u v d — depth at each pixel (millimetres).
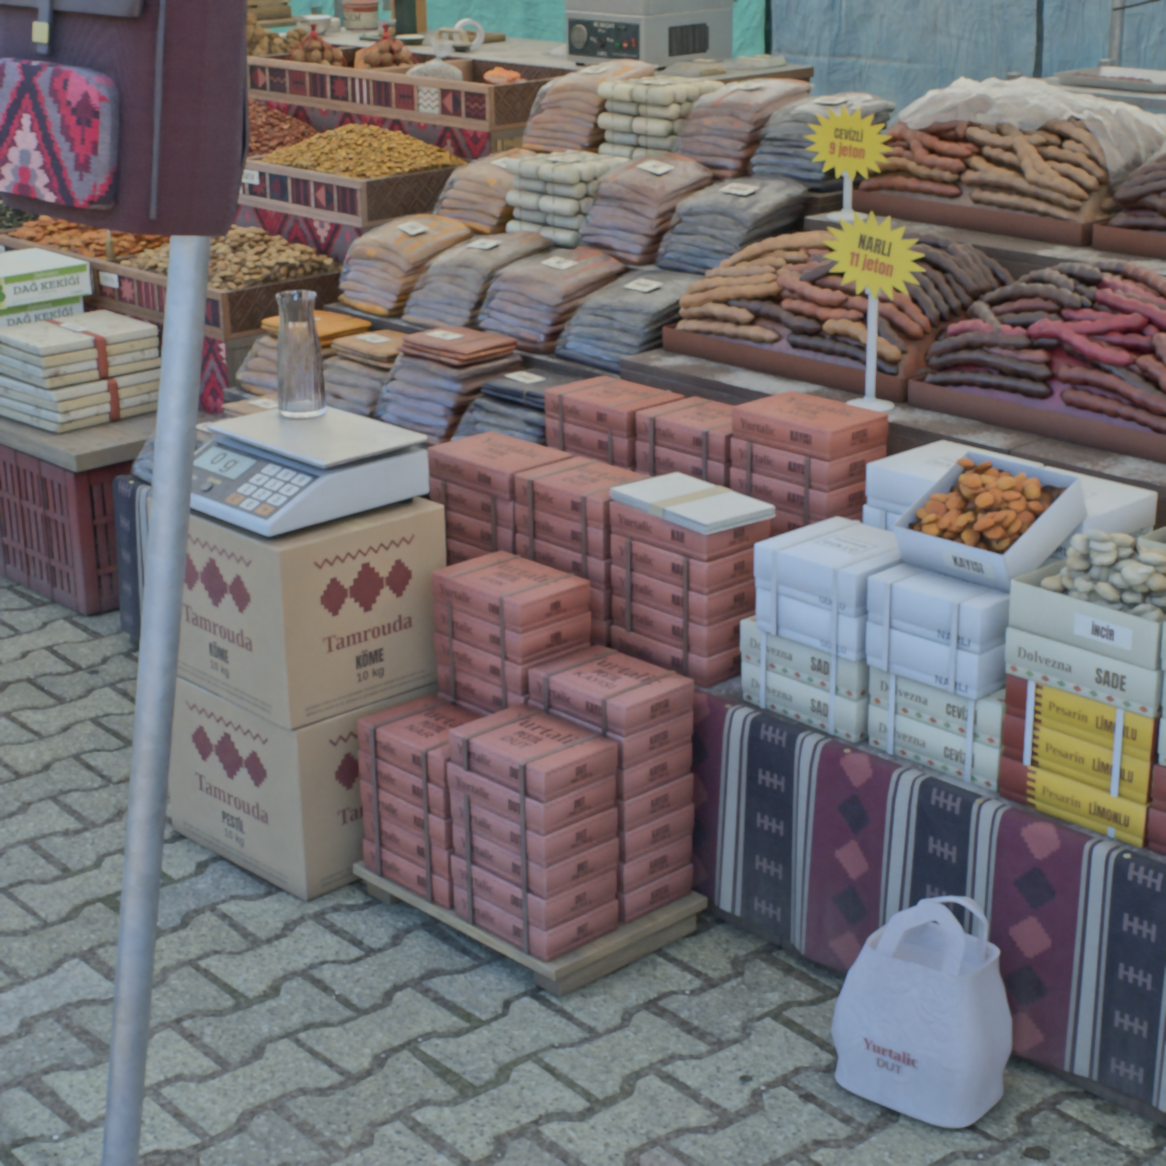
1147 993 2881
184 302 2277
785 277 3992
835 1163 2862
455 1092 3032
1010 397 3634
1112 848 2889
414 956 3394
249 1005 3266
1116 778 2894
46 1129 2960
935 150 4301
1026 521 3057
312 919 3516
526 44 8222
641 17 7207
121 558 4612
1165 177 3944
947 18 7330
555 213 4689
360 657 3525
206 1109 3000
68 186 2078
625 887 3340
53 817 3883
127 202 2075
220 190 2116
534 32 8789
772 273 4046
